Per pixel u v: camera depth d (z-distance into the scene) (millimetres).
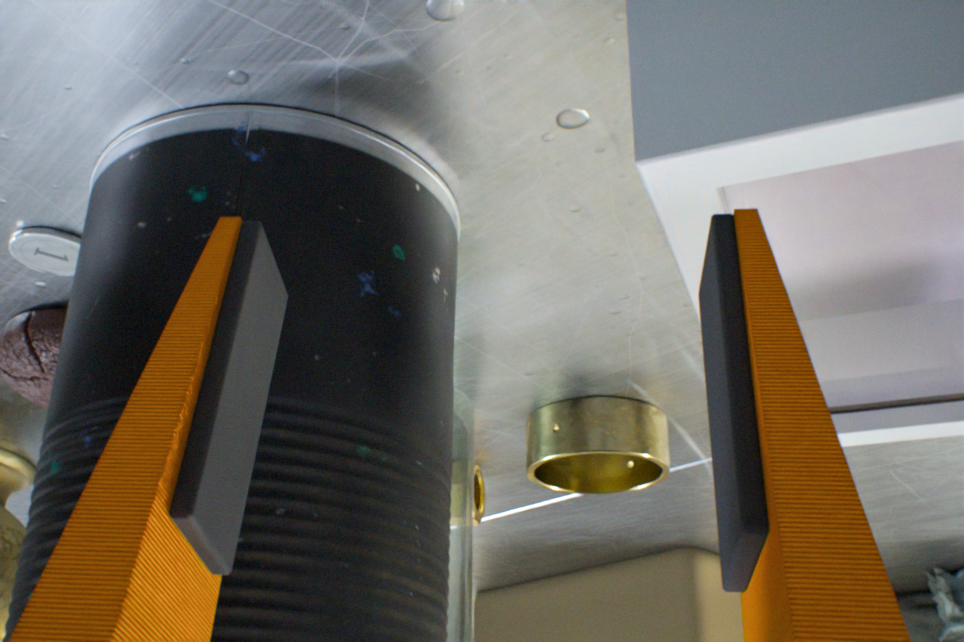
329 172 232
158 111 238
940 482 472
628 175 256
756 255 88
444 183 260
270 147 230
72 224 286
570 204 268
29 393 356
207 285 93
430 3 204
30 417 431
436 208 254
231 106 234
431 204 252
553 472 427
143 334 215
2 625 437
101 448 207
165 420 83
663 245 286
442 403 241
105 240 234
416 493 222
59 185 268
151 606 78
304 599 194
